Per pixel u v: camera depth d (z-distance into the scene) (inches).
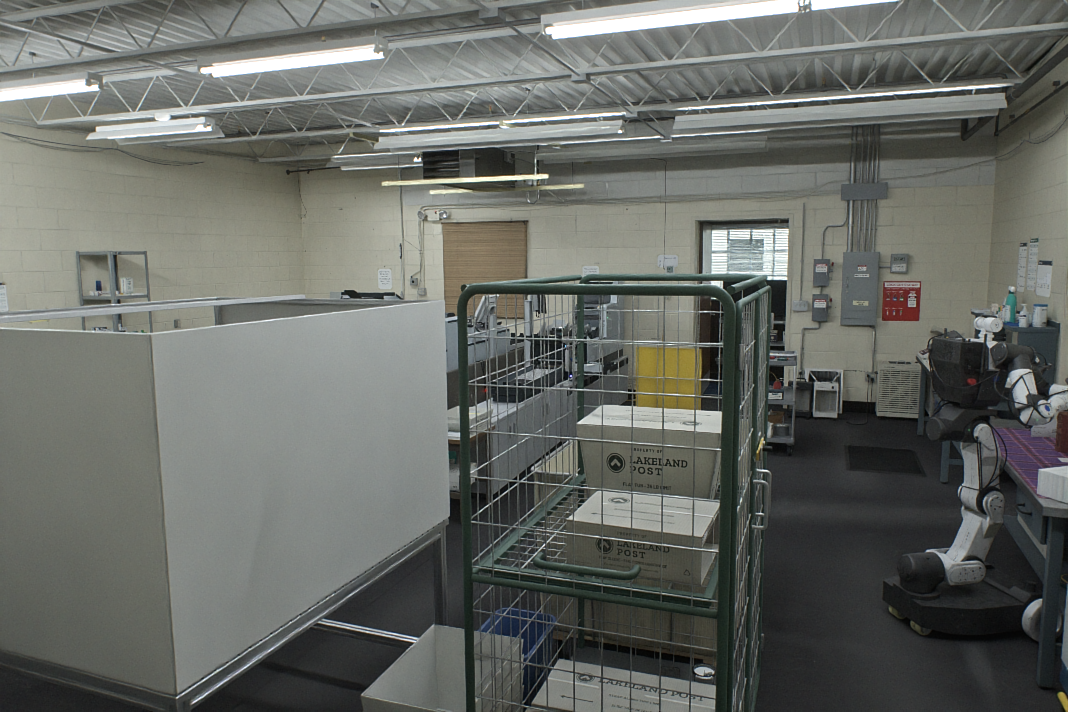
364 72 267.56
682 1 138.05
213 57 174.72
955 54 245.10
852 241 336.85
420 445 113.13
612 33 218.37
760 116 245.12
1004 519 180.62
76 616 76.72
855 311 338.14
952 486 235.80
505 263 395.72
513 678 100.20
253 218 400.96
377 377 102.06
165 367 70.23
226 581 78.28
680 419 102.67
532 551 186.81
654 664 119.84
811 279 346.90
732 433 71.67
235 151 387.14
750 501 91.57
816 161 340.16
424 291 413.87
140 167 334.26
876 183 329.81
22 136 285.08
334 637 145.32
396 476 107.37
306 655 138.82
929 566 144.61
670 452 97.65
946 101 228.17
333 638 144.94
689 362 113.82
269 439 83.33
